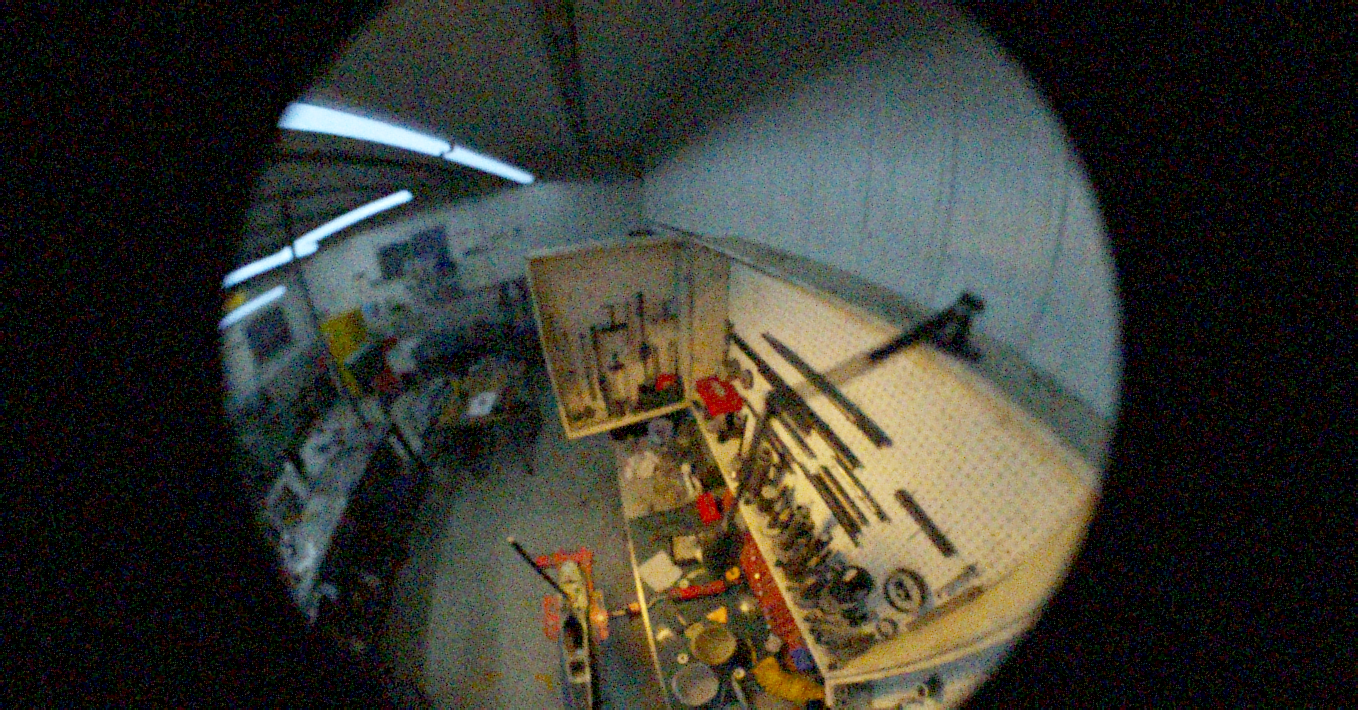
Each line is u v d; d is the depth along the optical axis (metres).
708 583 1.064
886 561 0.524
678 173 1.950
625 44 0.930
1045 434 0.137
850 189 0.598
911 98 0.334
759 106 0.851
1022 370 0.231
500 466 2.707
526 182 3.335
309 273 2.485
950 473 0.386
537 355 4.602
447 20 0.414
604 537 2.108
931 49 0.226
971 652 0.128
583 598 0.936
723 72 1.002
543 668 1.103
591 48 0.934
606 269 1.281
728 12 0.671
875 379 0.596
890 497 0.543
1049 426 0.137
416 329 3.739
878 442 0.556
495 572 1.691
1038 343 0.231
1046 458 0.190
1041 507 0.178
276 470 1.371
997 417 0.294
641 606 1.001
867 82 0.410
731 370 1.352
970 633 0.151
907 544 0.468
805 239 0.819
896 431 0.536
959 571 0.310
